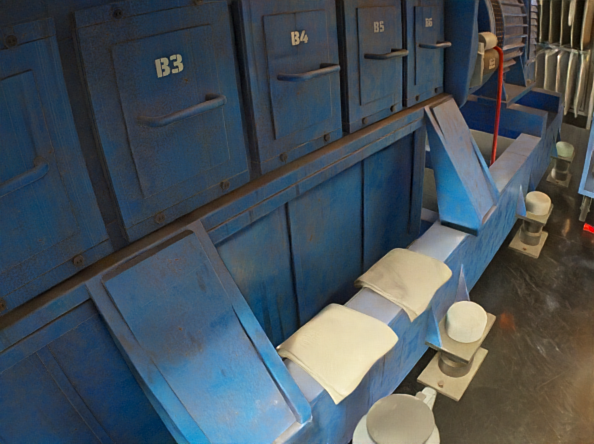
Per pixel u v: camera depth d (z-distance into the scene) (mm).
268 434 552
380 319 801
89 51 372
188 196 538
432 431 682
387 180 1049
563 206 1885
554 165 2330
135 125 442
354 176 925
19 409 460
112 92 411
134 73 418
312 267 908
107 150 429
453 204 1024
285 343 753
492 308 1334
